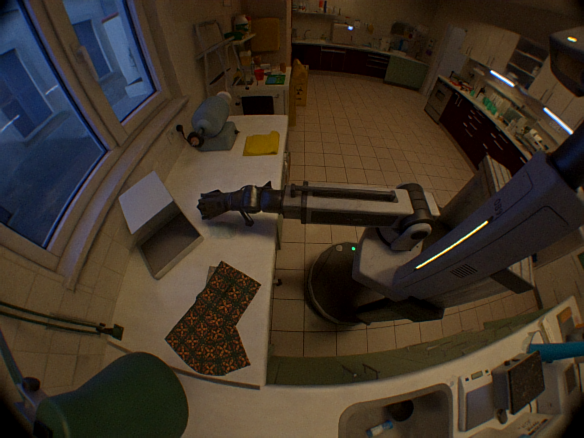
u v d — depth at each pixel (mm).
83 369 271
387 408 457
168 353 430
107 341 406
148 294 534
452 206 577
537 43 822
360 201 504
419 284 425
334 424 334
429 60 3492
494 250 221
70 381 210
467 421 244
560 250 1023
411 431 377
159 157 788
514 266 220
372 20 3278
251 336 492
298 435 315
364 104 3309
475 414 250
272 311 1304
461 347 616
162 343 445
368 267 561
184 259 625
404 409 431
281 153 965
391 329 1202
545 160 125
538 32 807
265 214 748
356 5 3029
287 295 1378
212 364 430
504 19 1220
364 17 3249
